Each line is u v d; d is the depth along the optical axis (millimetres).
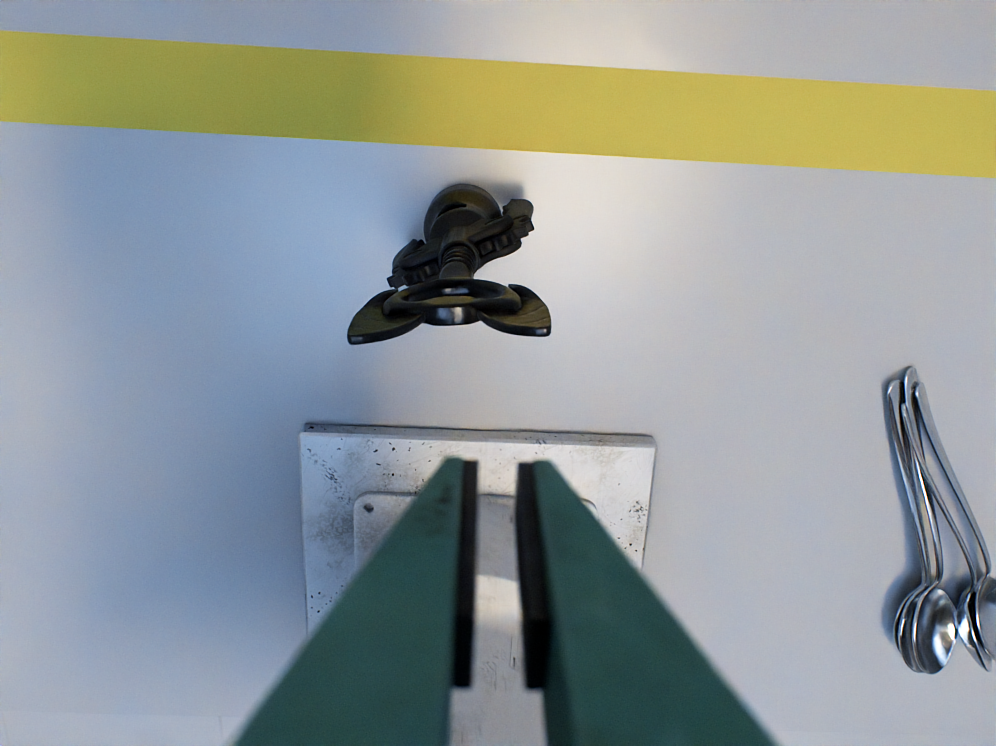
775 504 467
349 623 68
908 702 518
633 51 383
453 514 89
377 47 381
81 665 498
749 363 438
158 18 375
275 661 500
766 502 467
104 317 424
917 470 447
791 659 505
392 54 382
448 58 383
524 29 379
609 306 426
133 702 509
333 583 466
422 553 80
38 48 379
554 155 399
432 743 55
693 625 495
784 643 501
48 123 390
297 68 383
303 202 405
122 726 519
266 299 422
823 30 381
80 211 405
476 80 386
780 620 495
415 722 57
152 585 480
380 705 59
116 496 459
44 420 443
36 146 394
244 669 501
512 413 446
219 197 404
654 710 60
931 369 440
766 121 395
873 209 410
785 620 495
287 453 452
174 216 406
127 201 404
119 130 392
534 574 82
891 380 442
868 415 449
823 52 385
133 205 404
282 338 429
